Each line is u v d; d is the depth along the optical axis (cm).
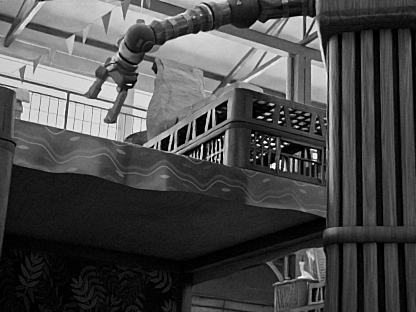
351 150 162.4
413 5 165.1
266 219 236.7
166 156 189.6
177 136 234.9
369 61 167.5
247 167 203.3
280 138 211.0
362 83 166.3
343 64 168.8
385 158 160.3
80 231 262.1
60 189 217.5
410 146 160.3
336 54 170.6
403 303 152.9
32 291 275.7
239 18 210.3
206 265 283.9
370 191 158.8
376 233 155.4
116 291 290.1
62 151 177.4
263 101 221.4
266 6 211.4
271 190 201.6
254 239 259.9
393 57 169.0
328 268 158.2
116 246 280.7
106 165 181.0
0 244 134.8
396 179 160.8
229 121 207.6
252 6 210.1
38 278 277.7
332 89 169.1
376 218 159.1
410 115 162.3
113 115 205.5
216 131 212.7
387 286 152.3
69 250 278.8
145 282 296.4
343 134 164.0
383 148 161.0
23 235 271.3
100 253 284.0
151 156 187.8
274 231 249.7
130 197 221.6
